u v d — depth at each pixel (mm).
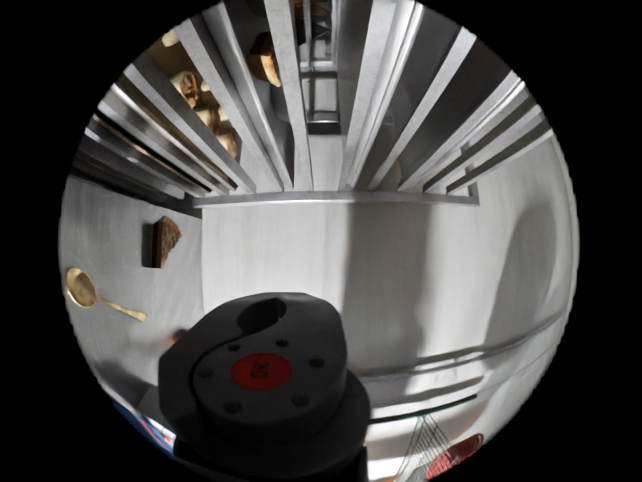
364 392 66
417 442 632
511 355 645
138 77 124
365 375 658
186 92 268
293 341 78
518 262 668
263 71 246
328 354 70
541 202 679
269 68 233
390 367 658
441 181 479
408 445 632
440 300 668
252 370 60
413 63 376
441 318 664
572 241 651
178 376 52
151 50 154
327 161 696
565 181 657
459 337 659
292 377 58
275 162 438
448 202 572
